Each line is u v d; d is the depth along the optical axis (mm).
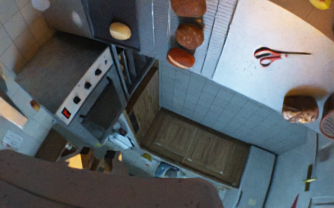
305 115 454
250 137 2657
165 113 3087
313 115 441
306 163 819
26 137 1092
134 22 626
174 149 2760
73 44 923
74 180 95
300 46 376
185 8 419
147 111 2393
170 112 3167
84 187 92
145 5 538
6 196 59
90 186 94
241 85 653
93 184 96
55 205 72
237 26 454
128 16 609
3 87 260
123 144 2307
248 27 436
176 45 645
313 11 226
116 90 1212
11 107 229
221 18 459
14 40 721
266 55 470
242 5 387
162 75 2388
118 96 1285
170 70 2215
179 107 2930
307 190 674
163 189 103
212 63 637
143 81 1957
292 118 507
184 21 533
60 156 1384
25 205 61
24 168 88
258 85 603
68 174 99
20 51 804
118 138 2276
